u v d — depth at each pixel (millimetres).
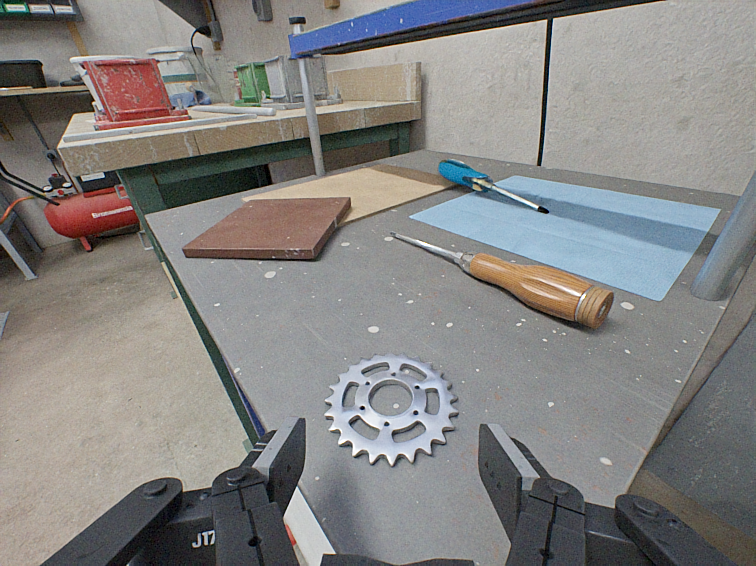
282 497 102
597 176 512
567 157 601
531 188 476
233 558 57
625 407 166
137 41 2276
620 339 208
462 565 64
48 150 2189
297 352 215
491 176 547
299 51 489
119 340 1421
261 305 264
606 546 76
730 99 422
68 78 2140
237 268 321
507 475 99
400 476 144
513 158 682
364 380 187
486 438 120
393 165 639
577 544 61
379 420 164
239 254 332
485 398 176
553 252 309
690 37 428
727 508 610
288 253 321
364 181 551
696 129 457
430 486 140
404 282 281
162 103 651
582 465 144
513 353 203
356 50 424
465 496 136
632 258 290
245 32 1380
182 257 350
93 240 2453
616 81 505
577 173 532
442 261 308
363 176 580
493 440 113
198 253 342
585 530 78
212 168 591
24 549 770
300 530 263
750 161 429
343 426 163
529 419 164
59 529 803
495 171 572
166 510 77
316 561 245
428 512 132
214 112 886
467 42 663
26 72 1794
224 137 554
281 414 175
